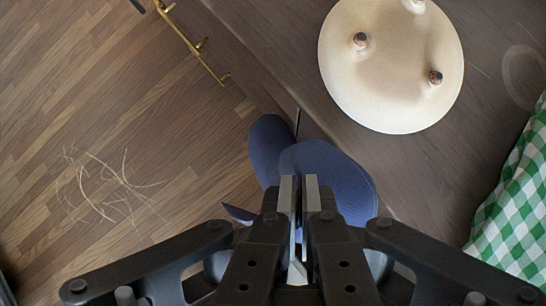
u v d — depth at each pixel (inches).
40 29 60.70
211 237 3.78
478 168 7.98
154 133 48.54
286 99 15.19
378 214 14.00
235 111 45.60
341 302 2.15
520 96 7.80
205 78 47.89
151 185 47.06
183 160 46.40
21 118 57.53
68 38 57.64
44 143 54.56
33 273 50.36
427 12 7.29
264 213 4.19
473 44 8.69
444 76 6.95
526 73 7.82
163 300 3.31
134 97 50.75
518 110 7.76
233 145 44.74
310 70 10.33
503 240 6.54
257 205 42.15
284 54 10.69
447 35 7.08
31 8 63.14
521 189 6.45
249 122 44.71
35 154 54.77
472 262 2.27
